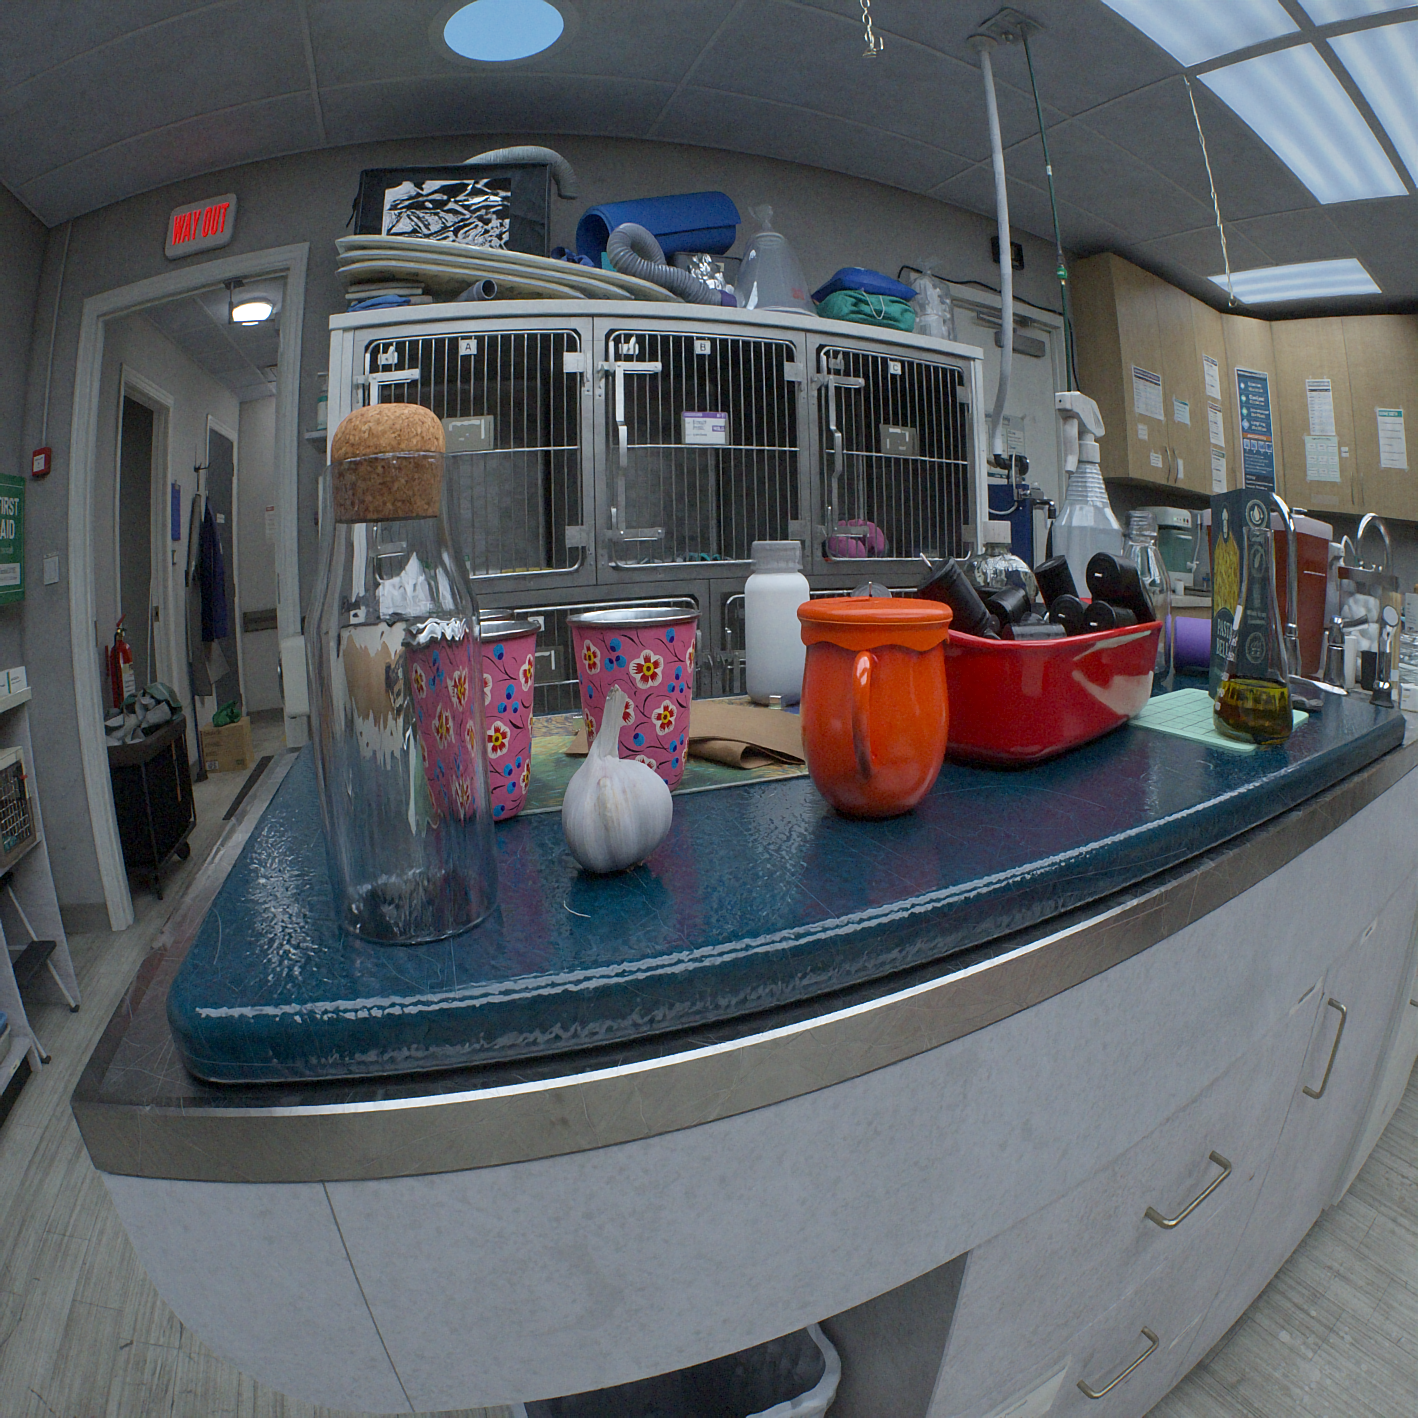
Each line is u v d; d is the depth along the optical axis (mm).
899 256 3119
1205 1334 689
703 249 2555
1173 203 2588
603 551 2052
